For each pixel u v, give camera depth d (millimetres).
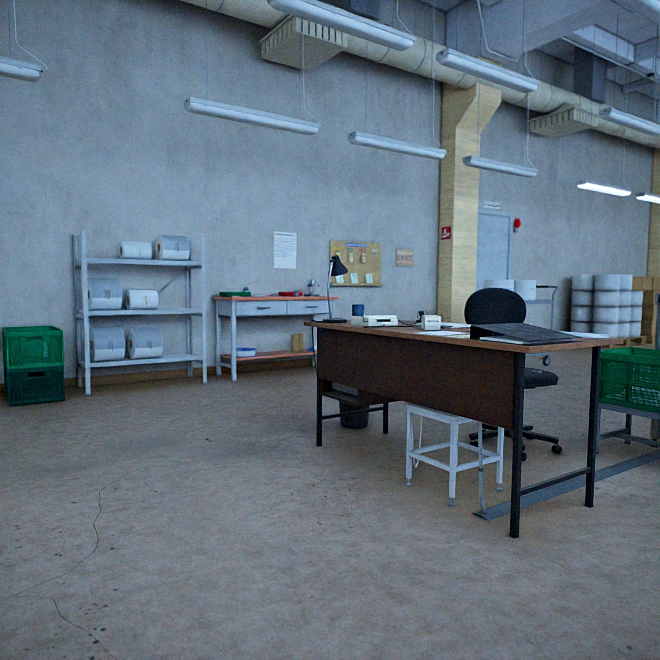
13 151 4592
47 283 4808
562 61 8808
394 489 2515
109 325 5130
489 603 1610
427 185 7316
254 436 3388
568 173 9120
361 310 3245
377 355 2660
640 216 10565
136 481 2596
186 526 2113
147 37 5139
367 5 5326
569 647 1415
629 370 2901
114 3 4955
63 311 4897
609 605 1604
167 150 5321
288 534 2051
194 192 5504
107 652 1384
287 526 2119
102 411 4035
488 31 6710
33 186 4694
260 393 4753
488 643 1429
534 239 8723
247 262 5892
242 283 5876
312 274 6377
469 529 2103
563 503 2364
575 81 8346
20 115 4602
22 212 4661
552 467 2838
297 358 6342
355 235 6692
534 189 8632
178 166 5393
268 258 6033
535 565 1833
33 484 2548
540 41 6424
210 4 4922
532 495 2427
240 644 1419
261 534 2049
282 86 5980
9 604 1590
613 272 10150
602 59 8230
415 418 3882
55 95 4739
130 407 4173
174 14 5266
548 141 8748
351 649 1402
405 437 3388
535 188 8644
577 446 3219
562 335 2073
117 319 5167
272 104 5927
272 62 5892
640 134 9143
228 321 5815
